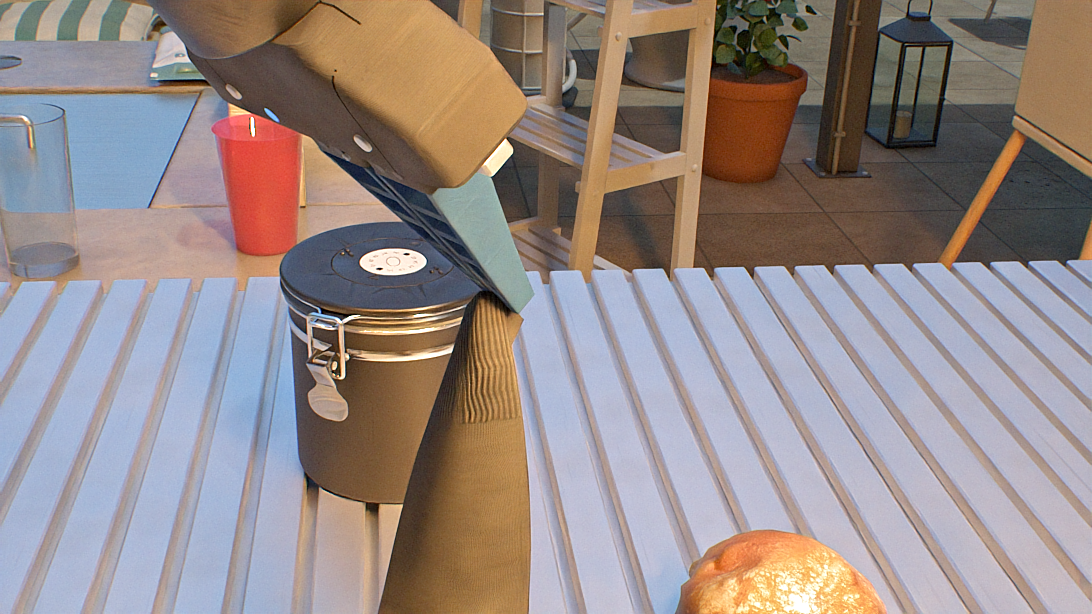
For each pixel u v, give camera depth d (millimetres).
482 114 314
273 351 913
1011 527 720
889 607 652
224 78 374
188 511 730
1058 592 667
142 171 1438
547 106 2876
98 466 748
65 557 668
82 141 1528
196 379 848
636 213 3347
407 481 714
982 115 4288
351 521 706
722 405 837
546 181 2992
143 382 842
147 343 893
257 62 334
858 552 694
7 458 753
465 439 438
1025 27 5564
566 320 947
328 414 685
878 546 702
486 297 420
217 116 1612
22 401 814
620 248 3125
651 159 2513
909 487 755
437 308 670
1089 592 679
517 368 901
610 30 2318
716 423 816
